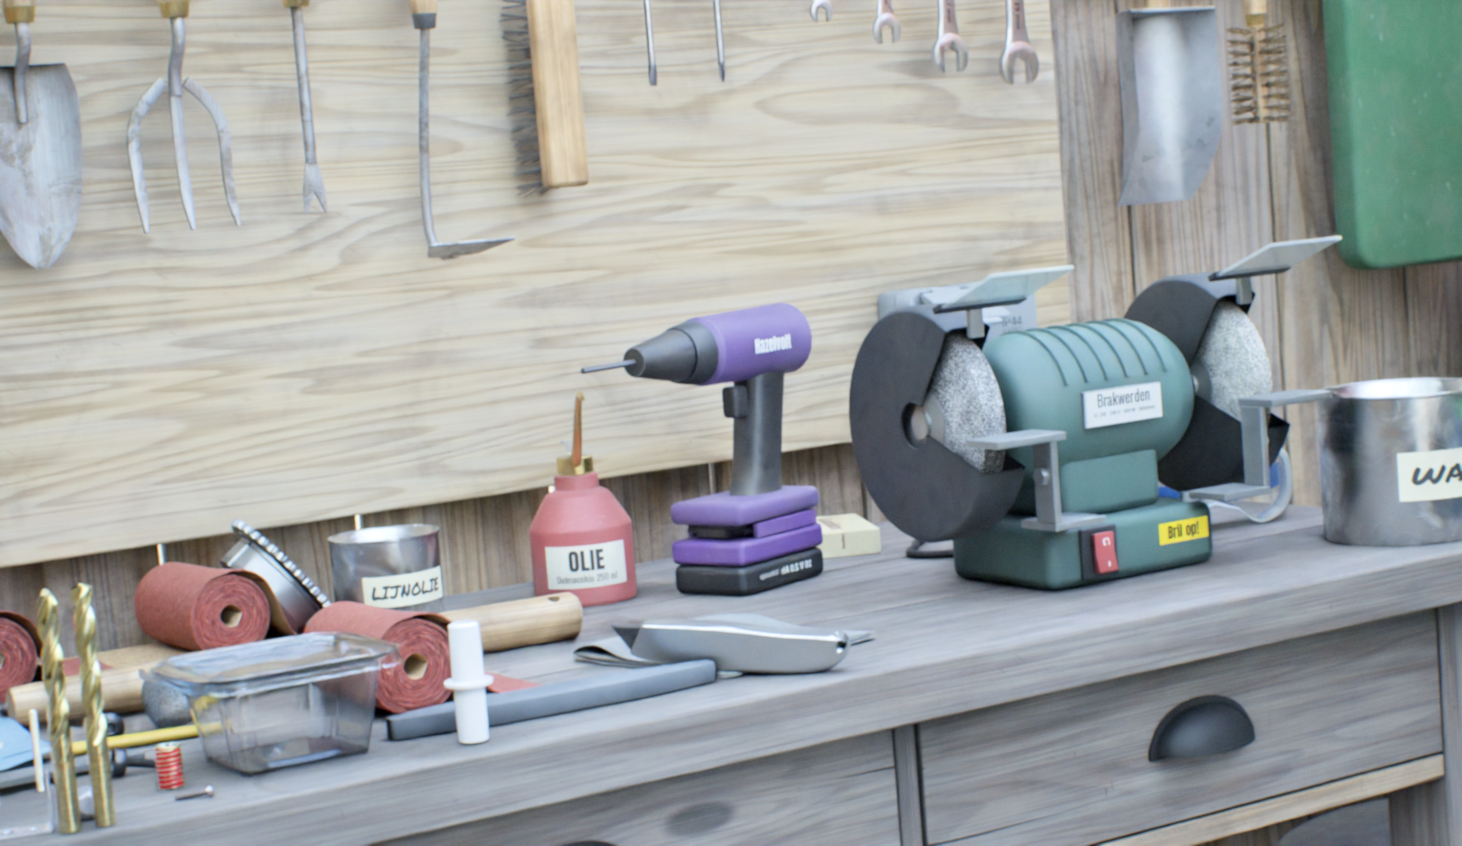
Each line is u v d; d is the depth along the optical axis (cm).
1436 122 273.6
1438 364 292.7
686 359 204.2
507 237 210.3
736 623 174.8
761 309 213.4
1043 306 253.5
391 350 216.0
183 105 205.4
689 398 232.0
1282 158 278.4
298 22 204.9
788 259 237.1
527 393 223.1
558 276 224.3
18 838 144.6
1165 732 191.2
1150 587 197.3
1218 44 272.7
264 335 209.9
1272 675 197.6
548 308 223.9
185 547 213.4
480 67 219.4
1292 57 278.6
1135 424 202.4
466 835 160.9
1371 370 286.9
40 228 196.7
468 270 219.6
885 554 224.7
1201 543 205.6
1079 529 198.5
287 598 200.4
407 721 162.7
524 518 230.4
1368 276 286.1
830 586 209.7
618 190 227.1
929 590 203.9
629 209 227.8
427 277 217.5
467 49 218.7
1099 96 264.2
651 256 229.2
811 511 214.4
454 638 159.3
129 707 177.5
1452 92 274.8
